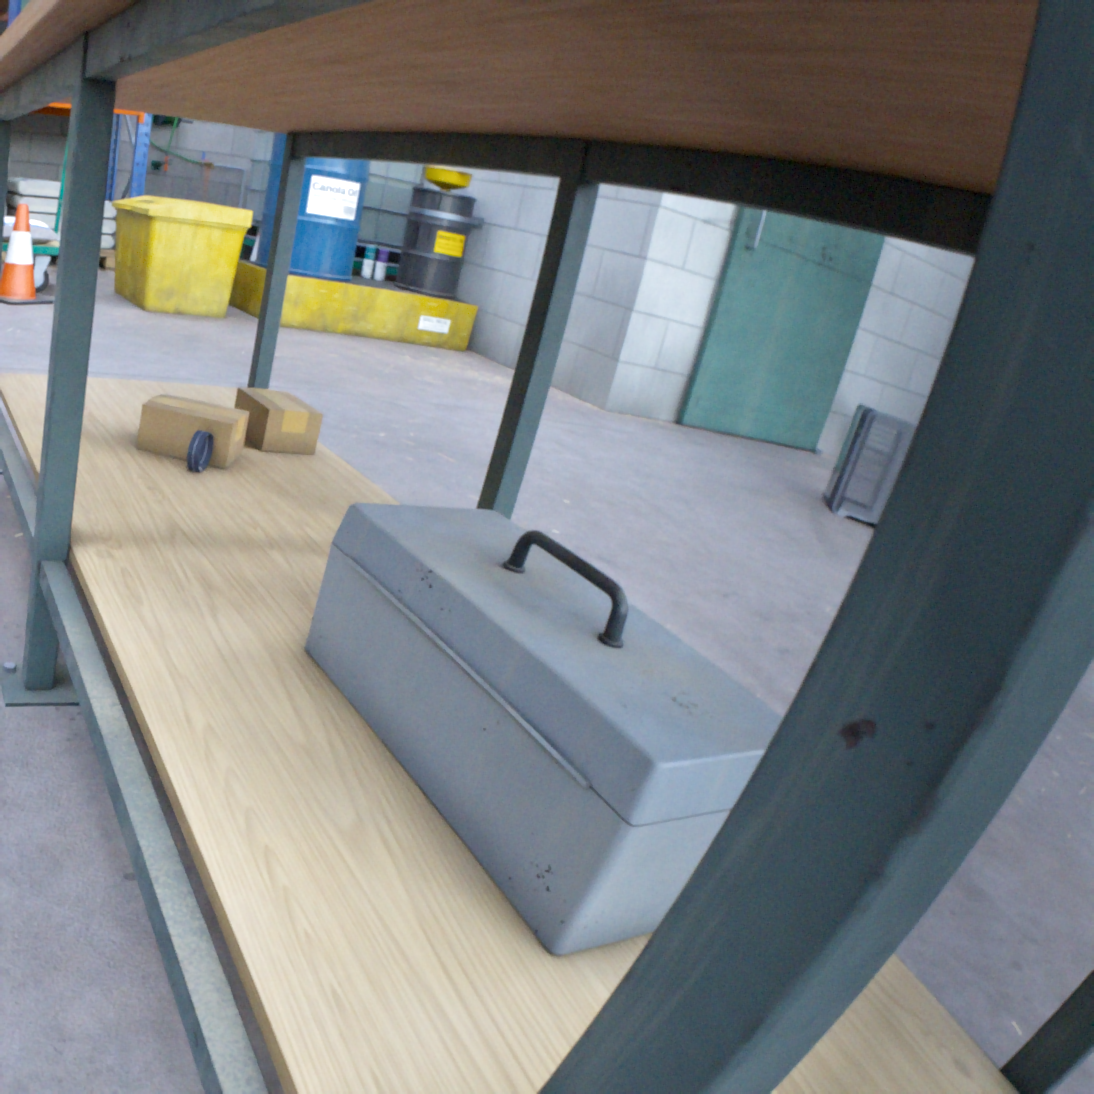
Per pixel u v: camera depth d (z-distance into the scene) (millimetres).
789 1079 454
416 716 721
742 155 667
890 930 139
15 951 819
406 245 4555
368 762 748
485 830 632
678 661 596
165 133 6733
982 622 107
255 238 5782
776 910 150
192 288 4377
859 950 140
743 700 551
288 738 772
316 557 1138
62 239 913
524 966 549
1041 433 93
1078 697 1547
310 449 1555
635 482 2586
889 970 531
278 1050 494
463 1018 511
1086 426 85
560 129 858
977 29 211
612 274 3532
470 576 694
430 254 4442
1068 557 91
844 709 136
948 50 244
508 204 4212
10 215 6274
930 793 117
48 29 788
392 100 946
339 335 4468
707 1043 165
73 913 866
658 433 3446
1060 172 81
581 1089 204
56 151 6730
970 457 107
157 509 1237
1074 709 1479
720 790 497
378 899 603
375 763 747
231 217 4158
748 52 368
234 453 1455
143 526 1177
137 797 716
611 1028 196
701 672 584
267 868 626
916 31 242
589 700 534
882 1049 466
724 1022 161
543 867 567
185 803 685
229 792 701
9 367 2948
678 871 534
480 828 637
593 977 539
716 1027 163
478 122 971
